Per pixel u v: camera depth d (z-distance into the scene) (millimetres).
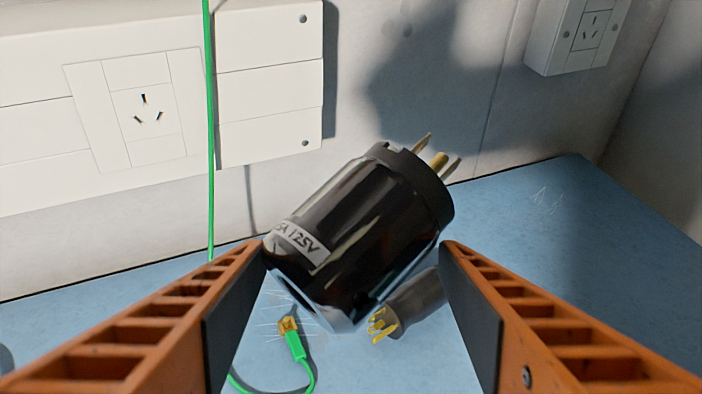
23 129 298
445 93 498
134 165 343
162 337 87
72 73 289
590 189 579
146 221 444
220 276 116
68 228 415
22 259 415
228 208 474
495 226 522
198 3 315
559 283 465
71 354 75
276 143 383
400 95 476
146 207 435
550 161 620
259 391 370
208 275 122
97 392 64
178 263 462
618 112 646
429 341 410
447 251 144
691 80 554
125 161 338
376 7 407
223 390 369
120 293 432
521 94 546
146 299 100
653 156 621
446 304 441
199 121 343
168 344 78
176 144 346
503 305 97
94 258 445
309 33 338
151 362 72
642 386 66
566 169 608
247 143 372
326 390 373
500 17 467
